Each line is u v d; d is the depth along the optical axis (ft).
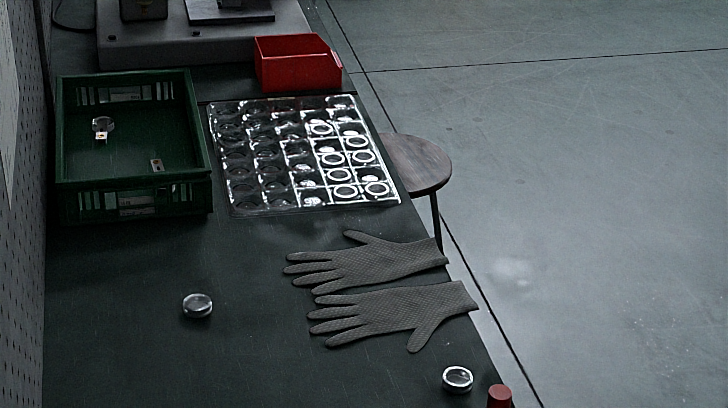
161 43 7.098
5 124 4.023
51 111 6.466
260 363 4.727
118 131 6.357
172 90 6.930
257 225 5.648
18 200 4.280
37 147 5.472
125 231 5.552
